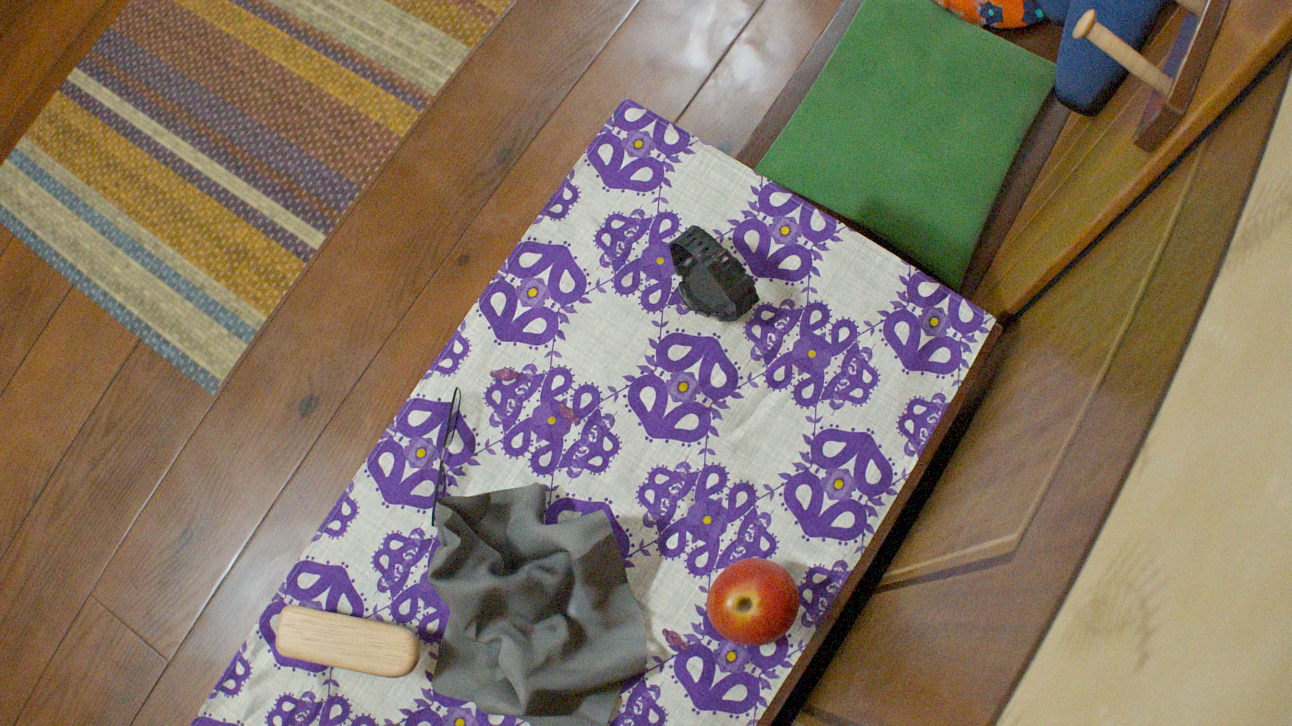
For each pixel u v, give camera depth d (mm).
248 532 1707
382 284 1818
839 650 830
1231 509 299
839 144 1351
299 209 1849
